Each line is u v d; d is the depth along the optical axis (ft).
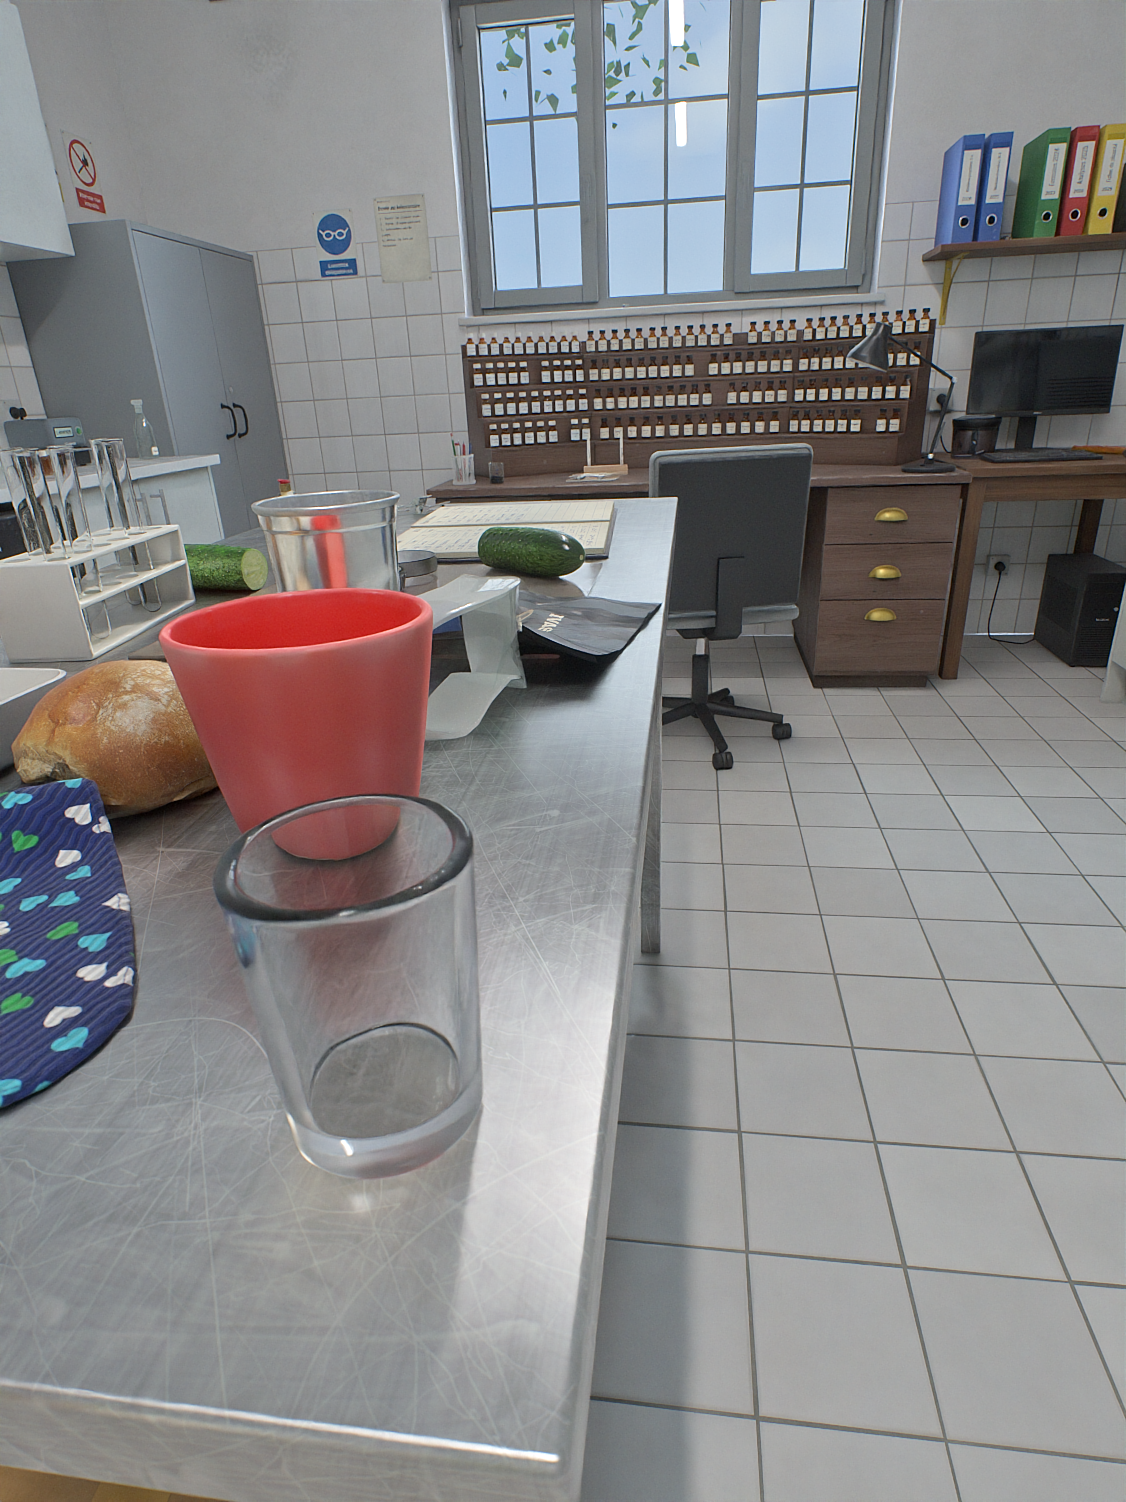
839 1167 4.055
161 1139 0.738
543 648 1.961
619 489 9.386
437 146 10.551
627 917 1.018
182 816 1.316
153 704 1.300
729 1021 5.012
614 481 9.576
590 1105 0.752
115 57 10.631
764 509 7.252
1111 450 9.977
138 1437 0.550
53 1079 0.802
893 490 9.102
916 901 6.056
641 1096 4.516
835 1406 3.112
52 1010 0.882
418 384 11.718
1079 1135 4.158
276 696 1.015
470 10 10.221
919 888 6.207
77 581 2.394
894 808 7.357
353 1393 0.542
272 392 11.805
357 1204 0.670
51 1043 0.836
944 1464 2.929
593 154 10.646
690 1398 3.159
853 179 10.393
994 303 10.416
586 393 10.996
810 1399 3.137
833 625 9.769
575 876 1.104
